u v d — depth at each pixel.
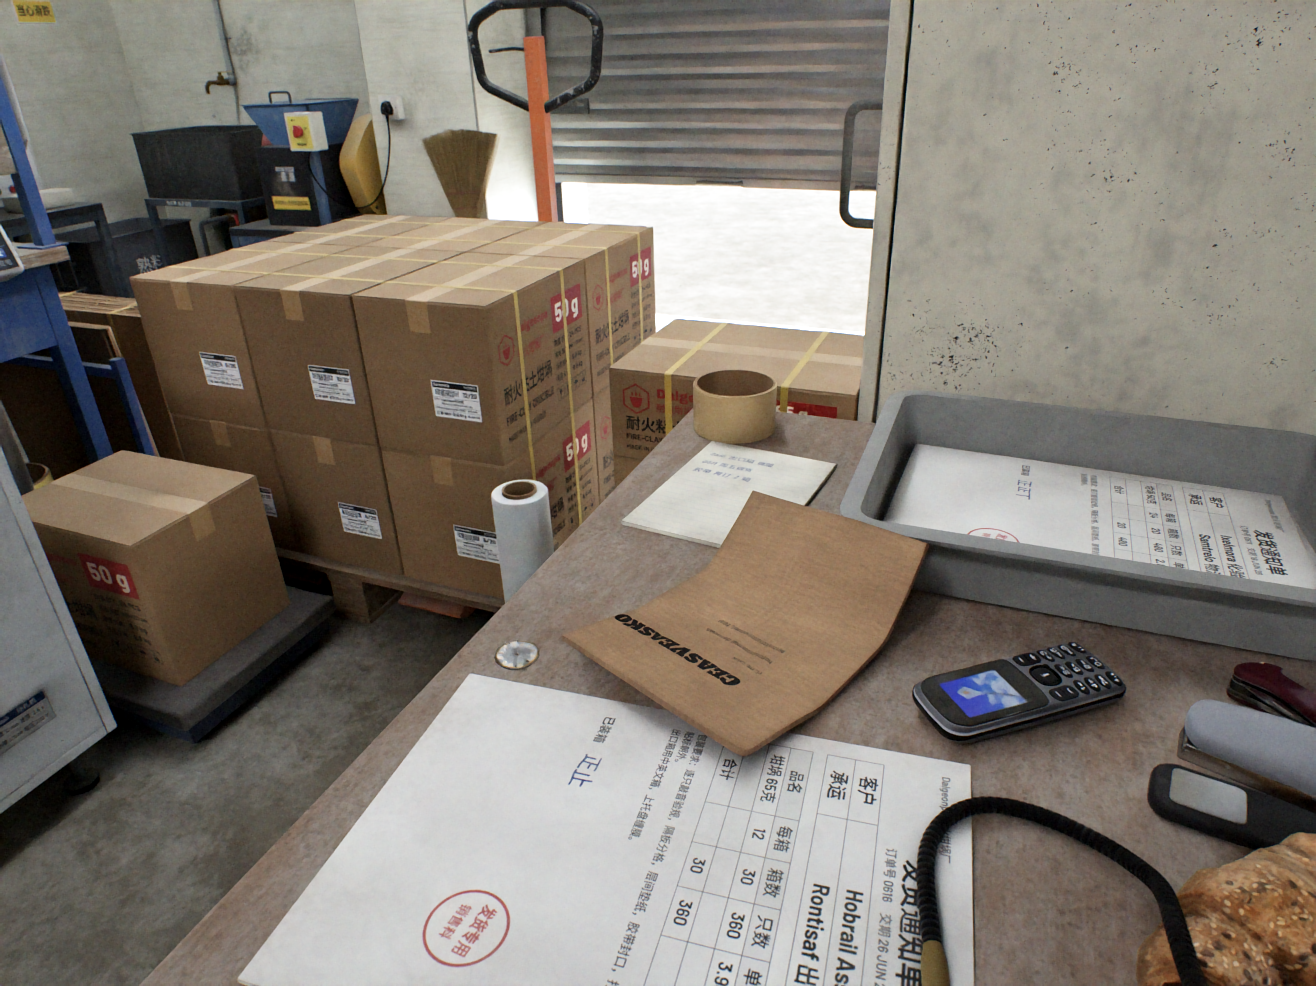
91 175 4.105
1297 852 0.355
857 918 0.374
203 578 1.551
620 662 0.515
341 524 1.812
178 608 1.509
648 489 0.755
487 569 1.707
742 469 0.776
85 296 2.291
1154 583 0.530
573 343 1.756
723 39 3.064
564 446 1.788
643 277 2.039
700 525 0.688
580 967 0.357
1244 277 0.717
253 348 1.682
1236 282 0.720
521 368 1.576
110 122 4.151
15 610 1.265
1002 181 0.754
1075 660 0.507
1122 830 0.415
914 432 0.805
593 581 0.626
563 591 0.616
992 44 0.711
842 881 0.391
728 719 0.472
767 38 3.009
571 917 0.378
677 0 3.072
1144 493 0.698
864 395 0.891
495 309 1.467
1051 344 0.799
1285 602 0.505
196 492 1.572
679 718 0.491
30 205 1.730
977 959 0.358
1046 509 0.678
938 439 0.799
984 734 0.463
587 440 1.887
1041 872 0.395
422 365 1.541
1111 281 0.756
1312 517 0.660
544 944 0.367
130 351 2.136
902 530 0.571
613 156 3.398
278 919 0.383
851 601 0.559
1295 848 0.364
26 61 3.752
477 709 0.502
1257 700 0.483
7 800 1.294
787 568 0.596
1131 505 0.680
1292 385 0.738
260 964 0.360
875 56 2.908
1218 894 0.333
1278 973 0.314
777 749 0.467
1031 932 0.368
